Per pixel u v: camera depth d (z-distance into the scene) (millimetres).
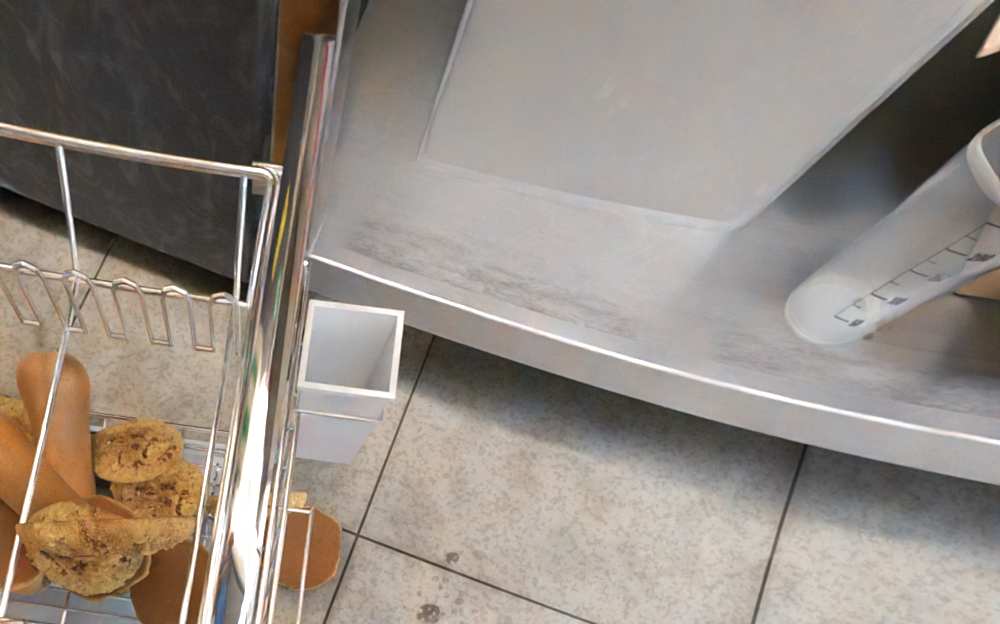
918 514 566
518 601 548
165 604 452
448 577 553
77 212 562
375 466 577
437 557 557
